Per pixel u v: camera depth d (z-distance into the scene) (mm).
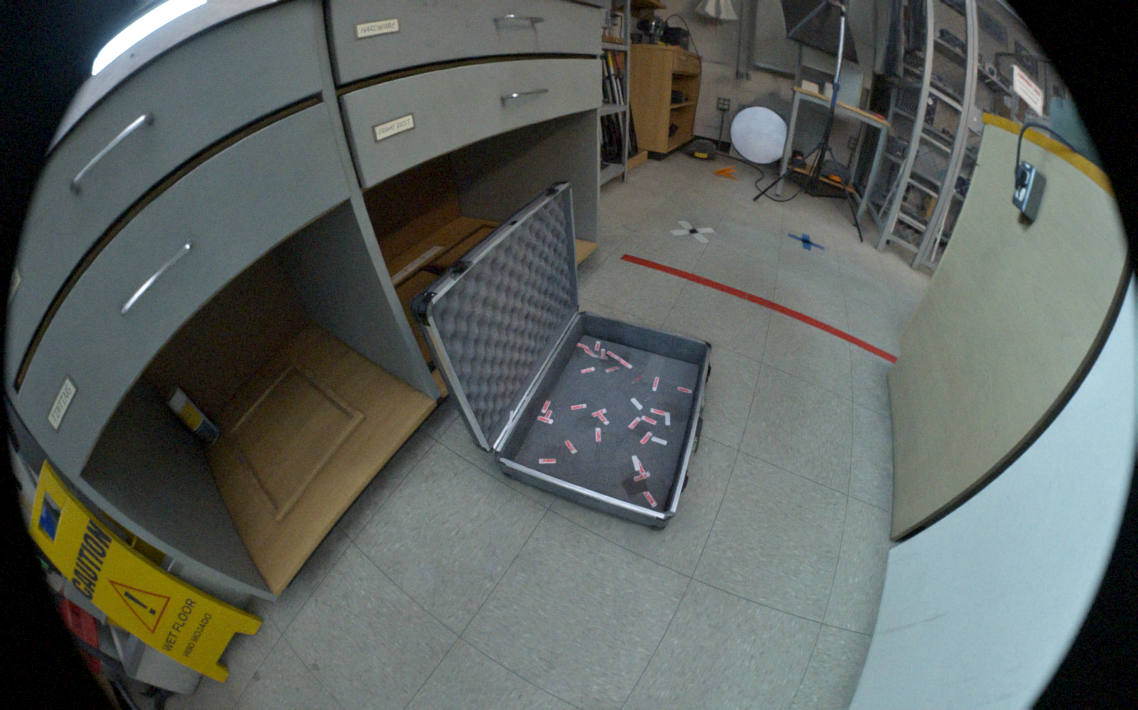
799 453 711
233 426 662
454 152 1169
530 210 570
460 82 433
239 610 390
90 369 104
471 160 1163
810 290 1142
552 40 537
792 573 534
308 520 539
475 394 580
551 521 647
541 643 490
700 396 734
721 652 455
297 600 490
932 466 475
